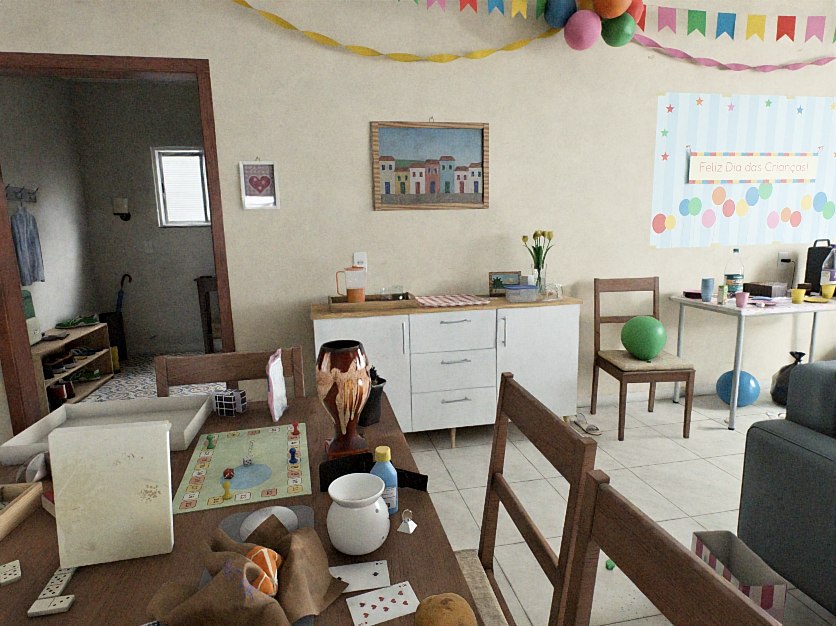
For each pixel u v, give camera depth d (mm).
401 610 648
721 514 2147
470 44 2889
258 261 2862
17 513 863
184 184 5155
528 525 1003
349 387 1018
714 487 2364
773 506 1558
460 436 3009
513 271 3041
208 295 5170
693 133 3253
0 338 2660
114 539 749
